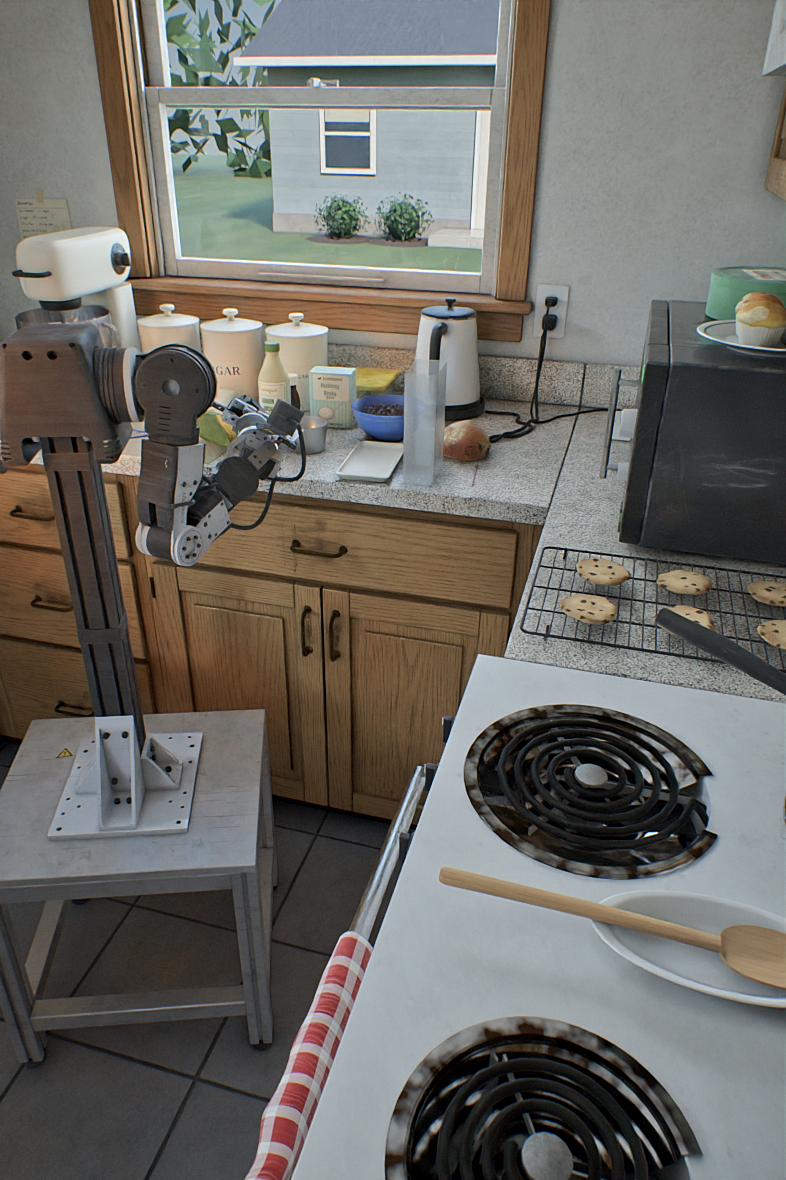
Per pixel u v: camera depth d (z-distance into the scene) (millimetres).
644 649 1019
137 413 1128
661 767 882
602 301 1855
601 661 1027
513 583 1553
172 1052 1542
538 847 778
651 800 801
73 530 1204
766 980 622
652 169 1713
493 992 633
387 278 2004
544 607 1141
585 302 1866
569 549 1259
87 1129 1423
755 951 649
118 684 1348
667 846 785
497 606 1576
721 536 1238
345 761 1862
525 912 698
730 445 1174
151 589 1809
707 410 1161
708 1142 541
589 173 1747
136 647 1875
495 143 1808
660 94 1650
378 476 1521
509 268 1861
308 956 1723
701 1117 555
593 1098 583
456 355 1805
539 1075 596
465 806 806
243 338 1869
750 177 1673
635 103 1668
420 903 705
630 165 1720
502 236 1834
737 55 1589
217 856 1331
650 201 1740
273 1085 1491
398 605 1634
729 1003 627
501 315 1914
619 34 1624
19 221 2143
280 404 1281
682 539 1256
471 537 1522
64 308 1835
